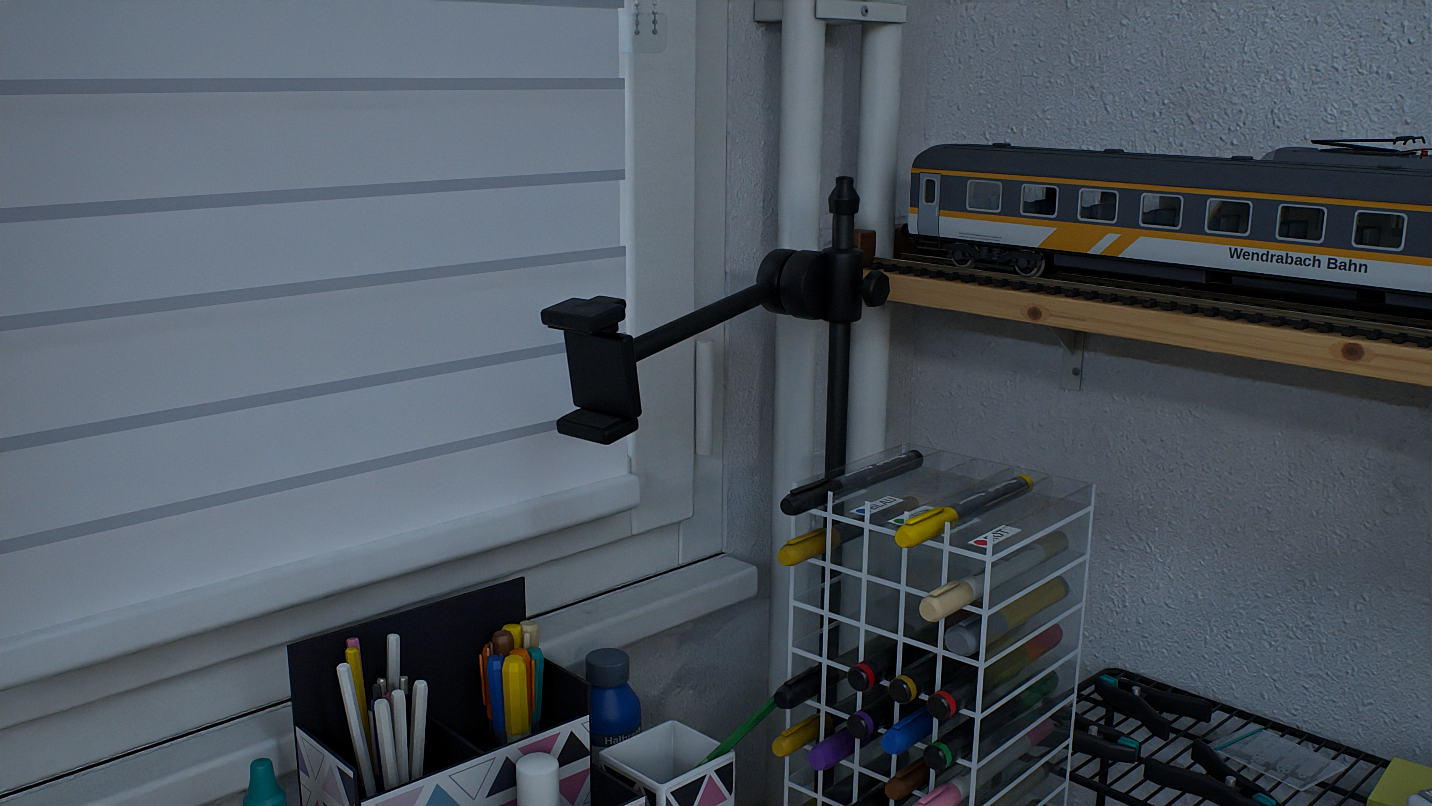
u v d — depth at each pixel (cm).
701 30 98.4
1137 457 109.2
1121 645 113.4
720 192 103.0
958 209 98.8
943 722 76.6
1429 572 93.8
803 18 96.6
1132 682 104.4
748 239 105.6
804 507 76.2
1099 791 91.8
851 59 110.3
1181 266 87.3
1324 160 87.4
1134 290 91.2
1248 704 105.7
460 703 84.1
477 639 84.1
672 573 106.6
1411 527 94.2
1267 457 101.2
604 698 88.9
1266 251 82.6
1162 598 109.8
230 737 79.2
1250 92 97.3
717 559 109.5
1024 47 110.3
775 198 106.9
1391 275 77.4
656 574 105.9
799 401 103.9
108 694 73.6
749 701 116.7
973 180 97.4
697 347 100.9
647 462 100.1
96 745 75.7
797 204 100.1
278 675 83.4
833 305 90.3
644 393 98.5
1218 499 104.7
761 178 105.4
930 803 72.4
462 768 76.2
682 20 94.3
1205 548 106.2
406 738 75.4
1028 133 111.4
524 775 75.8
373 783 75.8
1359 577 97.6
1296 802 104.1
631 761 87.7
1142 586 110.9
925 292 101.8
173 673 76.2
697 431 102.6
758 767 119.4
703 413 101.9
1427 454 92.6
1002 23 111.4
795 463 105.2
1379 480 95.3
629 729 89.3
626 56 91.9
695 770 83.5
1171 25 100.8
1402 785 89.8
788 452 105.0
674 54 94.4
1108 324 91.0
